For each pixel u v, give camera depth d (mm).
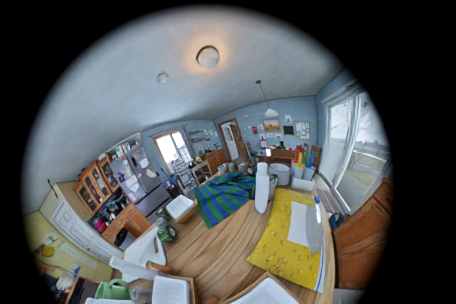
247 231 158
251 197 239
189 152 2356
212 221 224
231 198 270
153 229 256
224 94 799
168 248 178
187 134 2015
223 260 120
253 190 262
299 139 858
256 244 120
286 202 140
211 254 141
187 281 72
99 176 527
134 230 1096
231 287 61
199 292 62
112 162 589
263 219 161
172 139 1912
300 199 115
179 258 145
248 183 304
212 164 2638
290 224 94
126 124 533
